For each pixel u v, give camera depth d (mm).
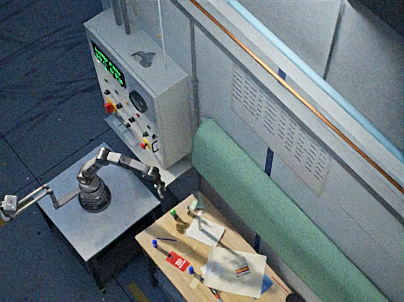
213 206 4146
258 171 3328
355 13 2123
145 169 3722
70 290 4817
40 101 5563
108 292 4806
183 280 3931
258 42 2636
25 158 5317
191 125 3839
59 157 5318
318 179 2884
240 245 4026
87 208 4301
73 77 5670
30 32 5897
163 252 4012
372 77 2254
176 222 4100
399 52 2061
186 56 3282
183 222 4100
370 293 3037
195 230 4066
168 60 3459
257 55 2670
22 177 5240
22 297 4797
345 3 2134
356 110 2251
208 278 3923
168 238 4053
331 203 2930
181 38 3198
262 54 2631
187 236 4057
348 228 2941
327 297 3314
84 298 4788
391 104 2257
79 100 5563
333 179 2775
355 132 2443
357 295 3079
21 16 5981
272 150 3101
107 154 3741
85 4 6035
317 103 2508
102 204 4312
